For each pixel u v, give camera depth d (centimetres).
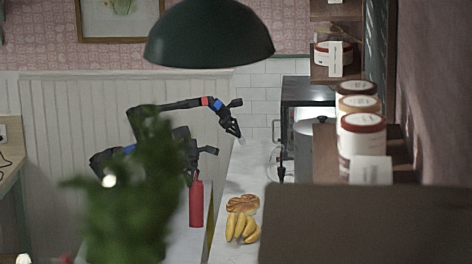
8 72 464.5
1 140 475.2
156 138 102.3
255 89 444.0
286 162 397.0
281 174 353.9
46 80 462.4
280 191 107.1
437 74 166.4
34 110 468.8
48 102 466.0
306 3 428.1
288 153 404.3
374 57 301.9
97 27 447.8
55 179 479.2
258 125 449.5
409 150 213.1
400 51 232.2
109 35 448.1
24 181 482.7
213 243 342.2
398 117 238.5
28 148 476.2
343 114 204.5
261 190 388.5
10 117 470.7
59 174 477.9
